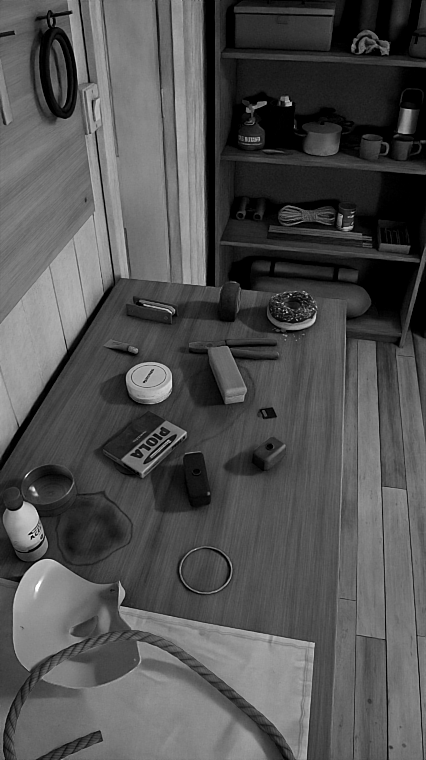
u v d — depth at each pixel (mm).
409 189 2420
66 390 1013
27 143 831
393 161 2075
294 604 700
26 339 948
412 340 2551
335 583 721
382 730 1336
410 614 1565
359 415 2183
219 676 632
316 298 1239
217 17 1815
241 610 695
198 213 2141
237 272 2862
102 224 1222
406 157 2070
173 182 2070
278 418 954
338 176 2448
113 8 1693
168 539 775
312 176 2471
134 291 1268
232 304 1144
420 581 1642
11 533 705
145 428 919
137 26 1712
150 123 1902
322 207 2433
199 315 1192
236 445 908
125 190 2086
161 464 879
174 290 1269
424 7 1837
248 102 2107
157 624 681
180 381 1030
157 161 1985
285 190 2537
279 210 2420
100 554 757
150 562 748
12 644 659
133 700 612
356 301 2452
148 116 1888
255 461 860
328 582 722
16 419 949
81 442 916
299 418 954
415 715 1360
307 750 573
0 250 798
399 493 1893
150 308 1164
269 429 935
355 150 2167
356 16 2043
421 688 1409
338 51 1906
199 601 705
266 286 2506
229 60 2074
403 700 1388
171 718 598
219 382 980
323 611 692
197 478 814
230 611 694
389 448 2050
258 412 966
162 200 2078
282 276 2663
